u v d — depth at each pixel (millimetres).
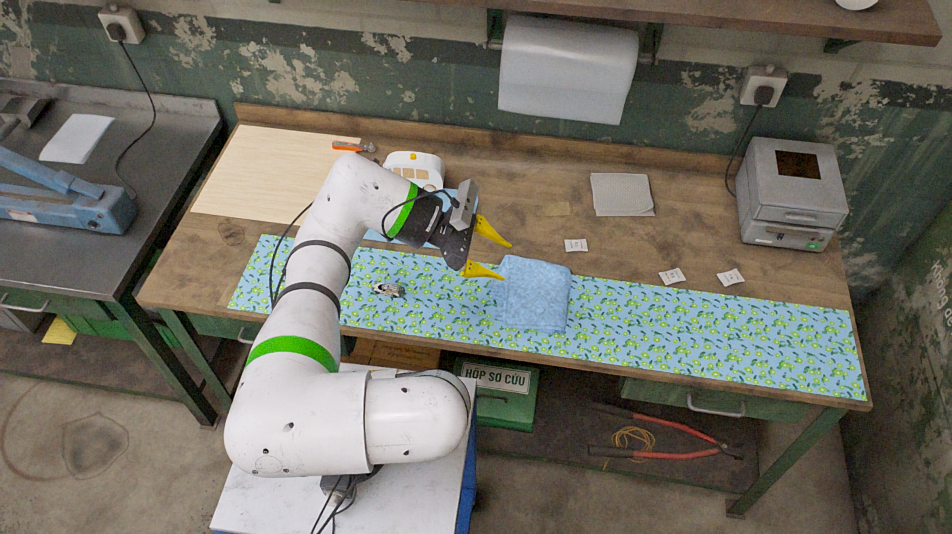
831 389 1441
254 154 1911
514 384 2062
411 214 1105
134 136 1965
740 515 2078
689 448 2010
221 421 2293
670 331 1535
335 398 781
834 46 1477
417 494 1319
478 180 1840
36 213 1708
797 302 1581
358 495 1319
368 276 1640
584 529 2062
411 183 1126
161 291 1620
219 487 2154
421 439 781
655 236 1710
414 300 1595
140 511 2109
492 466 2187
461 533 1857
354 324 1555
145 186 1838
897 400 1927
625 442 2023
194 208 1784
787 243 1651
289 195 1810
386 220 1101
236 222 1754
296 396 783
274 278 1639
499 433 2045
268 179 1848
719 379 1458
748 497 1959
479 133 1881
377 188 1082
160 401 2342
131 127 1990
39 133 1977
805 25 1240
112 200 1664
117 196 1675
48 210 1703
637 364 1483
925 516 1725
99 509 2114
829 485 2138
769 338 1520
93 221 1682
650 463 1983
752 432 2039
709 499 2115
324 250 1079
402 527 1280
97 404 2337
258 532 1277
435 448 787
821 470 2168
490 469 2181
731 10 1268
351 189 1072
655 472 1966
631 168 1862
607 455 1973
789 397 1444
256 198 1805
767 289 1605
